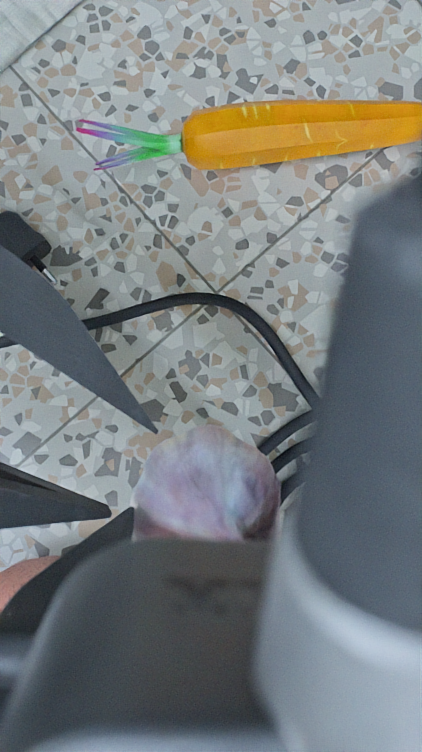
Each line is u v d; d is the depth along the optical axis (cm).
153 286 31.4
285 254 31.8
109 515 19.6
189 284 31.5
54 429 30.5
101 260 31.6
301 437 30.7
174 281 31.5
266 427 30.7
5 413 30.5
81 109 32.5
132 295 31.4
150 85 32.7
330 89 32.9
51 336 16.9
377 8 33.5
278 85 32.9
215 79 32.8
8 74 32.7
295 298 31.5
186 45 33.0
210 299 30.8
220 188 32.1
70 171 32.1
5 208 31.8
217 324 31.3
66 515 18.7
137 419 19.3
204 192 32.1
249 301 31.4
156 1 33.3
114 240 31.7
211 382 30.9
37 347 16.8
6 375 30.8
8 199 31.8
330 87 32.9
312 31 33.3
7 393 30.7
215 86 32.8
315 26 33.3
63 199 31.9
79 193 32.0
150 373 30.9
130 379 30.9
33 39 32.5
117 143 32.3
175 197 32.0
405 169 32.4
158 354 31.0
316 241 31.9
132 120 32.5
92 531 30.0
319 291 31.6
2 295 15.8
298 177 32.3
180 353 31.1
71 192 32.0
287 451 30.0
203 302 30.9
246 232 31.9
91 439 30.5
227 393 30.9
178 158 32.3
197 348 31.1
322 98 32.8
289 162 32.4
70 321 17.1
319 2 33.5
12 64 32.7
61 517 18.6
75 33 33.0
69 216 31.8
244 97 32.7
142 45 33.0
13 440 30.4
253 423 30.7
